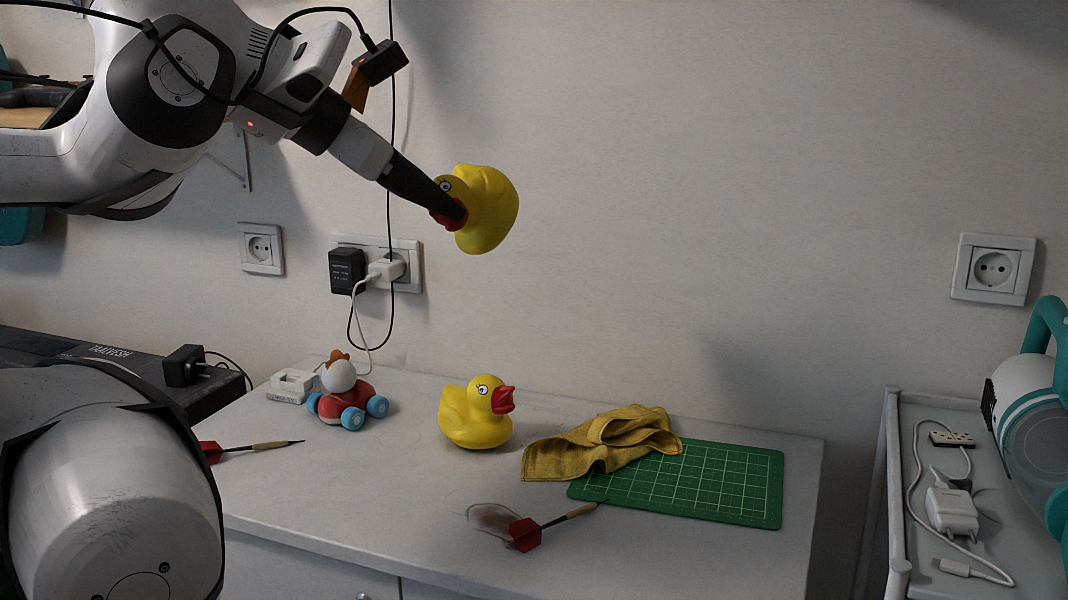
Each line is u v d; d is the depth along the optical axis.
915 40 0.885
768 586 0.784
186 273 1.393
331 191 1.230
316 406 1.118
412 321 1.248
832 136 0.948
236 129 1.255
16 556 0.409
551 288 1.144
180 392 1.182
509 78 1.072
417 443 1.054
